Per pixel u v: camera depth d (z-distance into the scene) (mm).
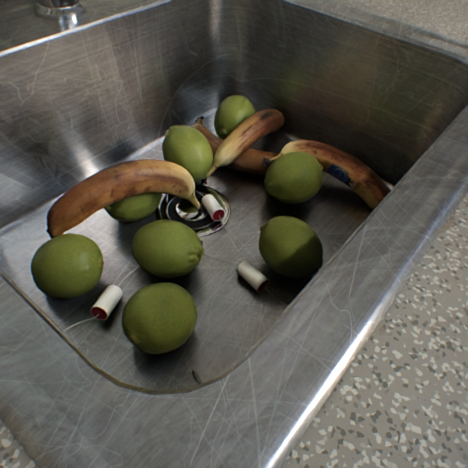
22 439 160
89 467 153
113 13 447
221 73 610
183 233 393
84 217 398
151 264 389
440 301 217
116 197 406
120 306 399
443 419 176
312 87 547
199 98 610
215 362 366
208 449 161
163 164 426
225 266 439
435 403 180
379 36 461
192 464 157
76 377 177
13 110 405
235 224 481
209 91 619
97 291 410
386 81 480
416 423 174
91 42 436
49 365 180
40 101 422
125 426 165
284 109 593
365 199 505
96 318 379
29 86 406
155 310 328
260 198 514
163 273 394
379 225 249
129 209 441
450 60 427
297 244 392
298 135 601
